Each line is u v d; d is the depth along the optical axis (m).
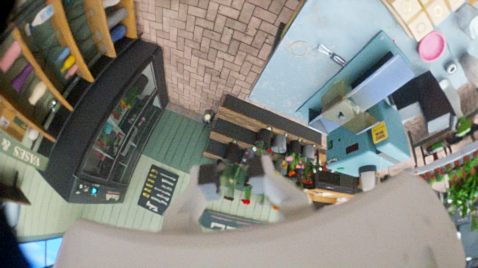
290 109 0.779
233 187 2.284
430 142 1.471
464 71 0.231
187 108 2.767
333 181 3.253
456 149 1.849
